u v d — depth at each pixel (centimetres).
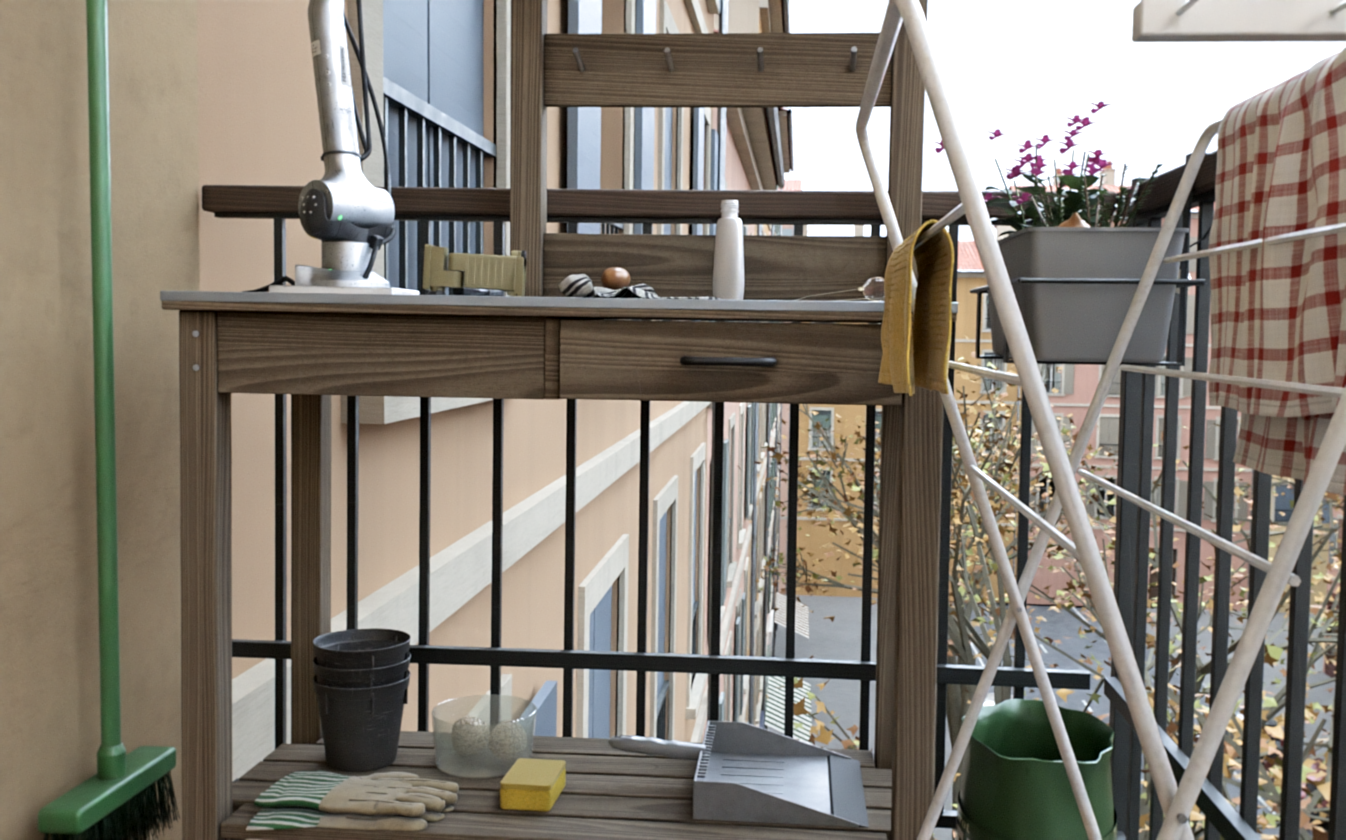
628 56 181.3
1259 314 111.3
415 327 151.0
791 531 190.8
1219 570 140.8
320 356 152.2
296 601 188.3
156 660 184.1
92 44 155.9
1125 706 172.7
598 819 158.9
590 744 187.0
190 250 191.7
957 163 79.5
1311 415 108.5
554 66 182.3
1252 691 130.6
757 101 180.1
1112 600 80.3
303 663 188.8
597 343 147.9
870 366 145.4
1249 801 131.2
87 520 165.5
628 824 157.4
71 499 161.8
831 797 165.8
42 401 155.2
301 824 155.5
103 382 158.3
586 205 189.1
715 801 159.0
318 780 165.4
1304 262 103.7
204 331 152.7
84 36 162.6
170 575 187.7
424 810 156.9
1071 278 141.9
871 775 176.0
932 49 79.3
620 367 147.9
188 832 156.5
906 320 106.5
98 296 157.6
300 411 186.7
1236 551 88.0
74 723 163.5
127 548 175.5
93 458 166.6
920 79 176.4
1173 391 161.4
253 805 162.1
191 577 154.6
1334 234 97.7
